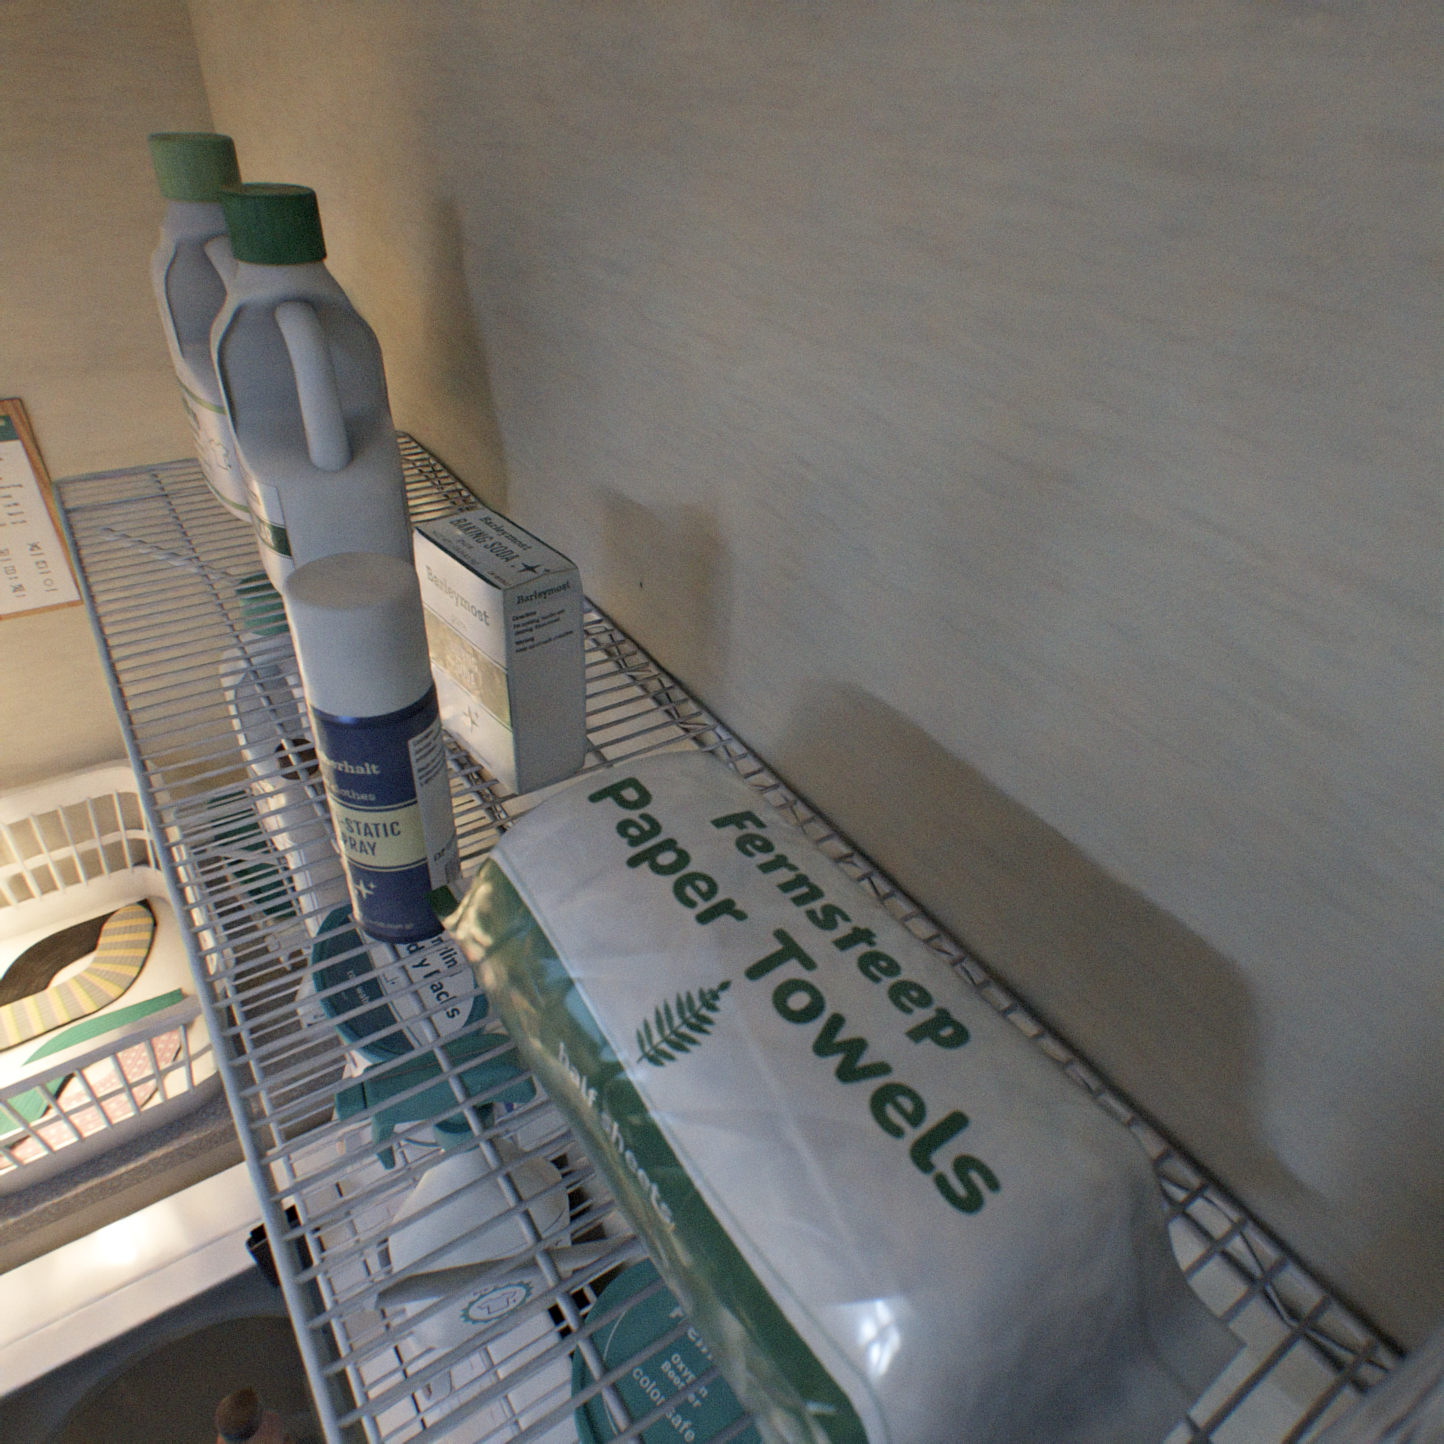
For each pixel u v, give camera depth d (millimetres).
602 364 582
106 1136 1298
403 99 718
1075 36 285
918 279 361
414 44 674
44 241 1234
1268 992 324
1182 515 300
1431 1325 309
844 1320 216
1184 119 266
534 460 710
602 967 288
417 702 372
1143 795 343
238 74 1090
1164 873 345
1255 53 247
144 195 1266
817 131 382
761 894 297
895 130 350
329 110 865
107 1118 1275
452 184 689
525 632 462
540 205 589
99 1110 1256
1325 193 243
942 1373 211
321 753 378
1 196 1190
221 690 582
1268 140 251
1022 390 336
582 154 532
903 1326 210
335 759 373
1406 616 256
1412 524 249
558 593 465
